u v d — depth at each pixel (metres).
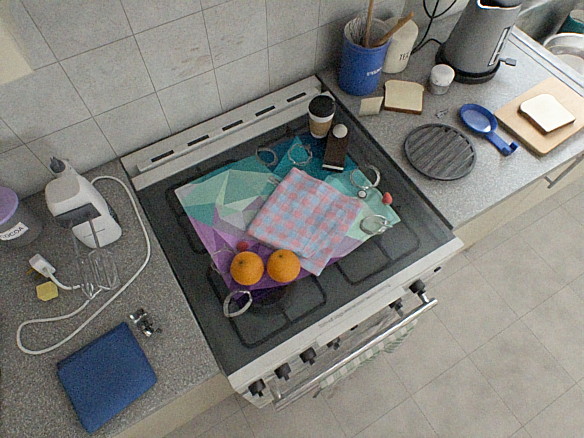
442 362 1.626
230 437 1.501
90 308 0.819
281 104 1.076
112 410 0.710
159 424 1.131
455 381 1.591
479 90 1.111
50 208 0.725
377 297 0.824
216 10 0.827
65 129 0.861
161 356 0.773
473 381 1.591
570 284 1.783
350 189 0.956
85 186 0.747
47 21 0.678
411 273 0.849
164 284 0.843
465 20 1.025
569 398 1.560
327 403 1.555
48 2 0.657
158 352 0.777
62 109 0.820
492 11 0.961
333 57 1.135
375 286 0.836
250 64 0.992
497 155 1.003
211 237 0.896
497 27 0.988
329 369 0.926
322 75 1.142
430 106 1.083
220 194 0.951
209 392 1.151
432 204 0.938
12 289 0.840
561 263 1.831
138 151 1.011
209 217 0.921
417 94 1.086
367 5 1.045
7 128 0.790
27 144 0.841
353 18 1.055
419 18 1.202
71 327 0.801
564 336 1.674
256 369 0.757
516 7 0.953
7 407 0.732
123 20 0.743
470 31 1.021
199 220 0.917
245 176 0.976
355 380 1.595
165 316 0.811
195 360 0.769
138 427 1.002
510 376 1.599
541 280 1.792
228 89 1.019
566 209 1.968
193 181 0.969
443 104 1.087
